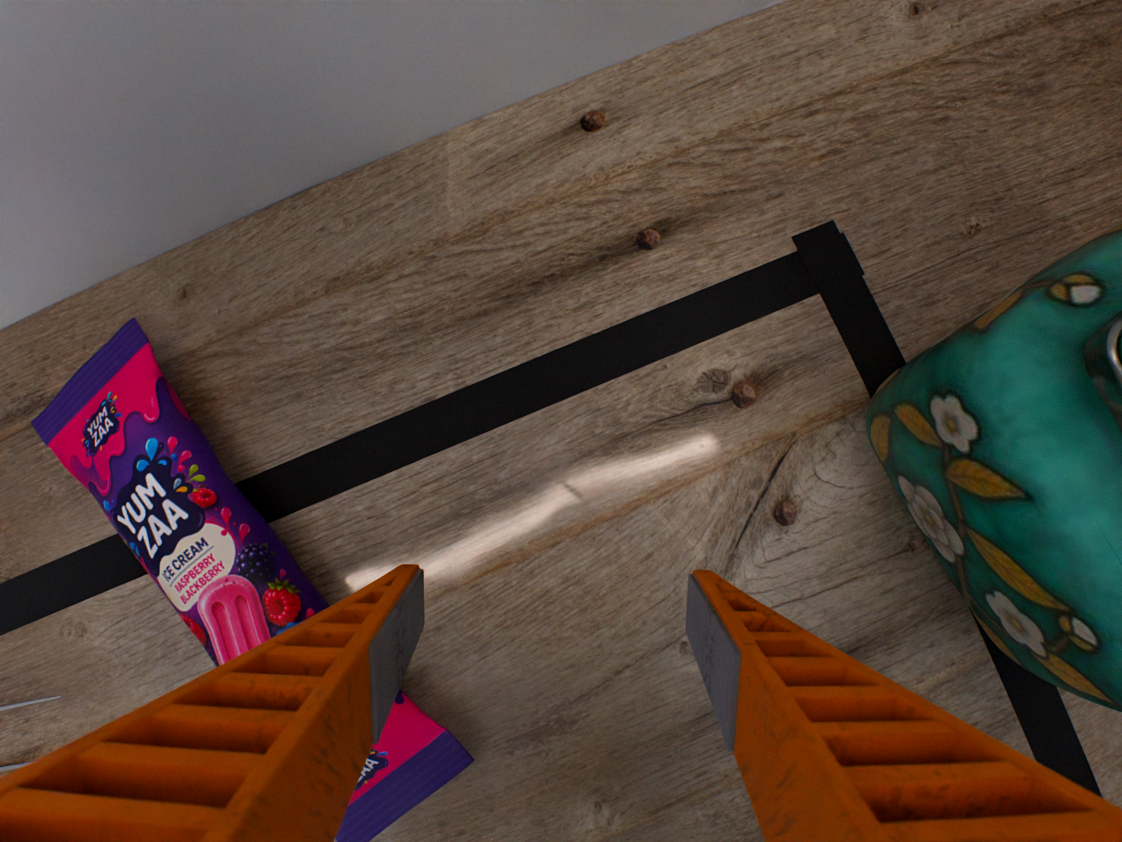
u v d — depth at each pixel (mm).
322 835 88
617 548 267
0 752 258
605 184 289
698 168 289
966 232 284
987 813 75
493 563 267
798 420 274
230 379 279
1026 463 168
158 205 257
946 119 292
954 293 280
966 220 285
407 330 281
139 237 270
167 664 263
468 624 264
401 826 253
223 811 67
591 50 281
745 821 252
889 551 266
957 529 210
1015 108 292
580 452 273
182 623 265
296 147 261
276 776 74
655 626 263
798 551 266
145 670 262
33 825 65
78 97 195
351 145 275
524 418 275
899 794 74
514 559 267
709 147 291
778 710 92
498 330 280
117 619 265
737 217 286
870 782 74
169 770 75
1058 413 160
